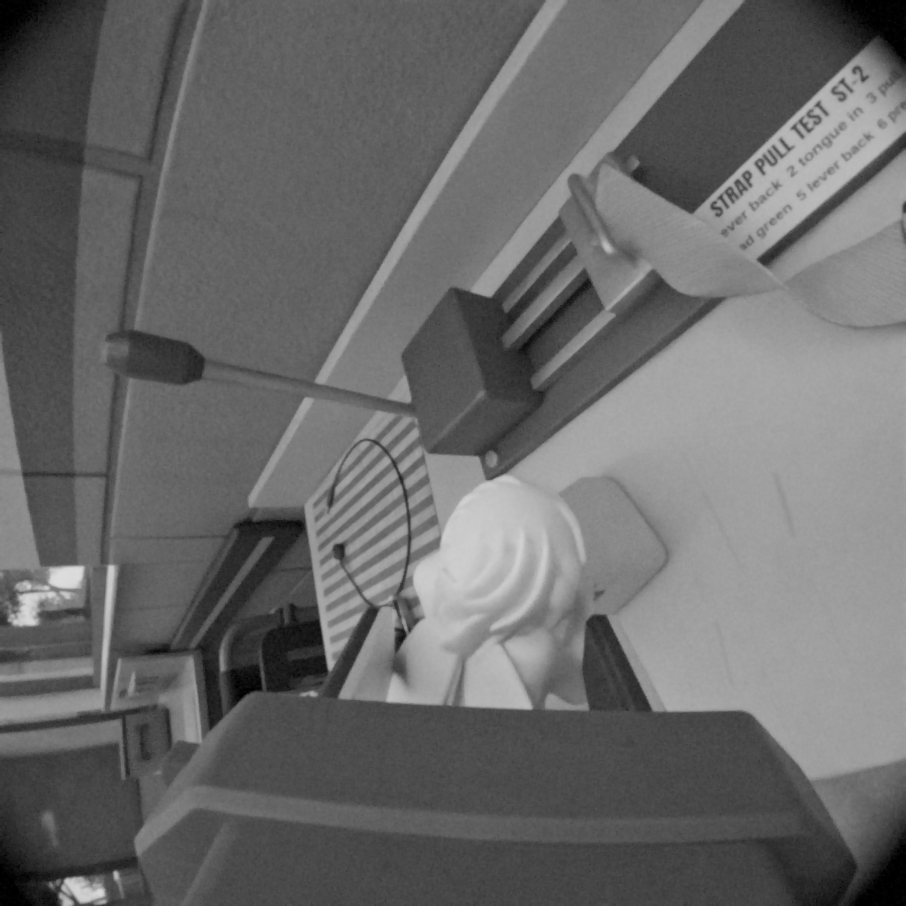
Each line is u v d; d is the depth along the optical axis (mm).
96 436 577
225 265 428
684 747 78
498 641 141
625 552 293
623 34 315
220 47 284
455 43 321
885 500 227
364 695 120
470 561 136
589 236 334
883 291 223
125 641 1411
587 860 63
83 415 539
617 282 315
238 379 375
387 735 83
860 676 230
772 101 260
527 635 141
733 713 84
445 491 524
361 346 532
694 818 65
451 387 394
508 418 403
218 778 73
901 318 215
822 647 246
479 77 345
